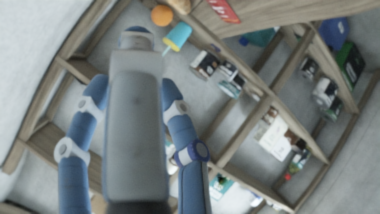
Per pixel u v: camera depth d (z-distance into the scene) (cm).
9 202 91.2
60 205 8.2
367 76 115.6
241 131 82.9
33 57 44.1
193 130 13.7
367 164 87.7
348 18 94.4
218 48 74.9
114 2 79.3
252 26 44.9
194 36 82.8
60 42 56.3
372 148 89.8
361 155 93.6
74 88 89.5
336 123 123.7
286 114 88.8
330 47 102.7
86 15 57.4
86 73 66.6
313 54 98.2
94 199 78.4
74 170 9.6
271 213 127.2
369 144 92.5
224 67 79.0
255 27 44.3
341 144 106.7
